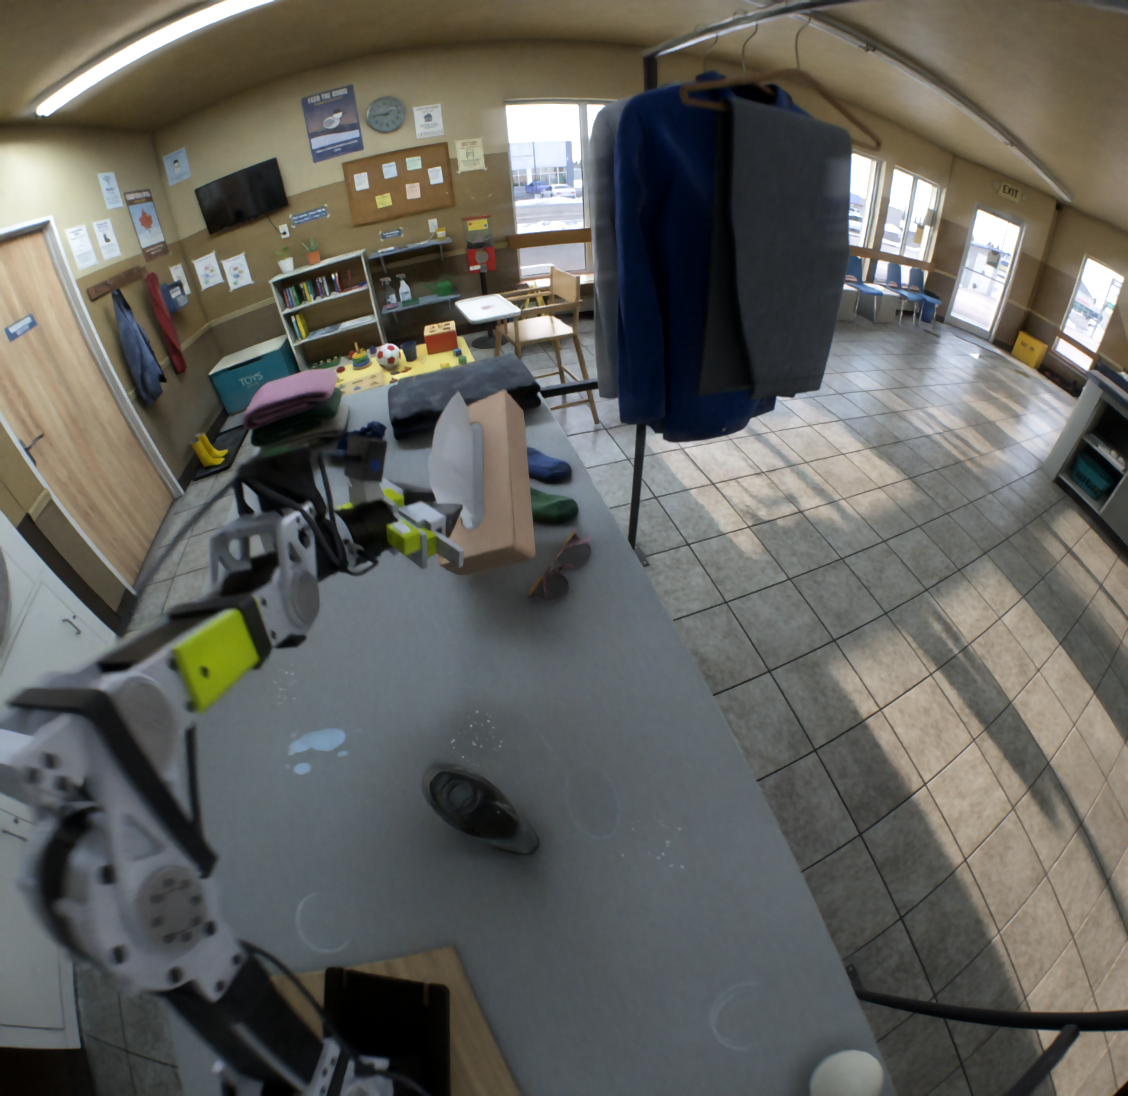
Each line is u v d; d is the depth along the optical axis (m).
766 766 1.156
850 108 2.639
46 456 1.211
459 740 0.471
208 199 2.102
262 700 0.503
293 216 2.565
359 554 0.385
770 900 0.318
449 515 0.463
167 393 2.267
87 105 0.702
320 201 2.564
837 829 0.976
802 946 0.275
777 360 0.684
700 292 0.694
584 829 0.395
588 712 0.490
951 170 3.149
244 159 2.066
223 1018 0.091
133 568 1.832
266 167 2.129
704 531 1.868
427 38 1.751
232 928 0.288
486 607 0.604
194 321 2.623
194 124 1.664
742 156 0.420
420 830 0.396
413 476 0.827
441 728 0.482
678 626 1.546
